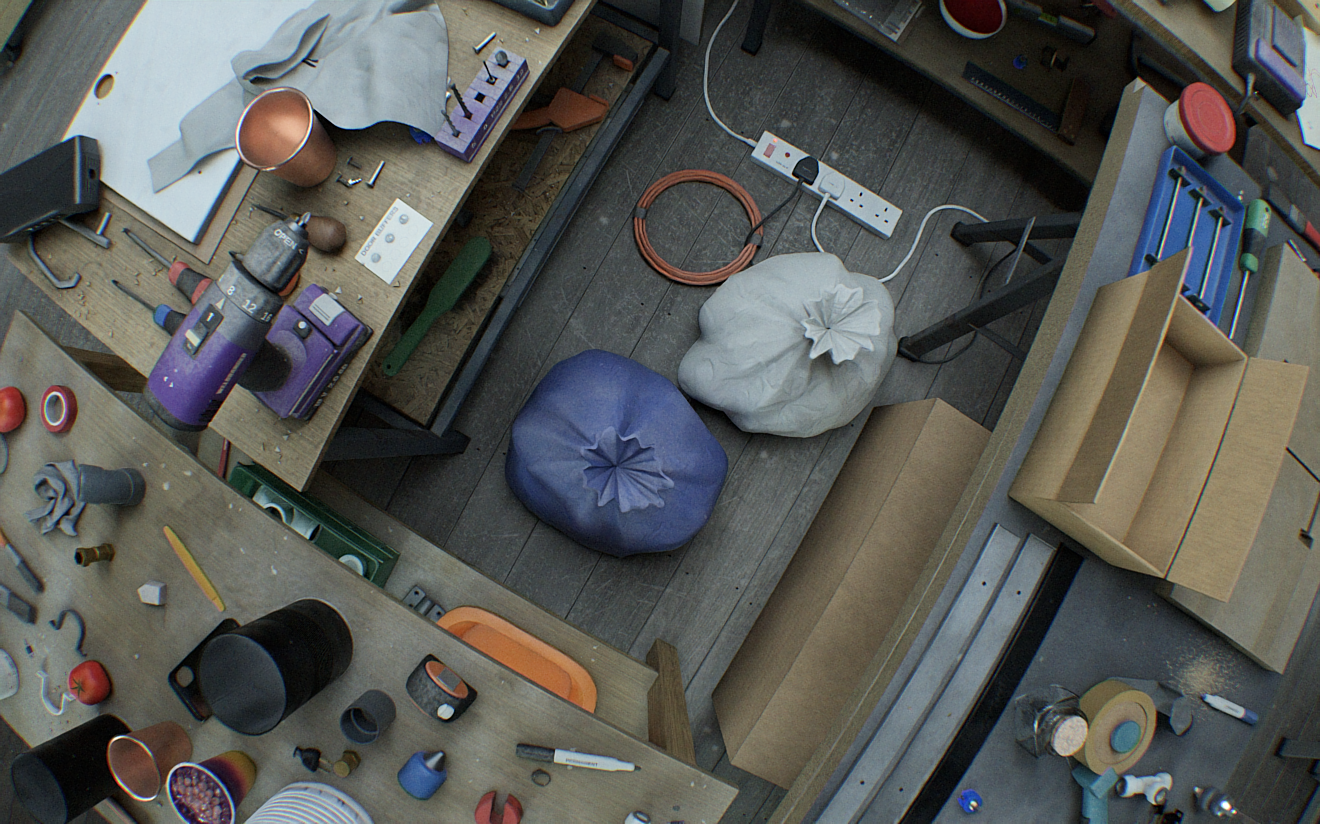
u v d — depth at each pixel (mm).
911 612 818
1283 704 1545
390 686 844
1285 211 785
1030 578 775
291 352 706
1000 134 1614
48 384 860
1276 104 771
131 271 787
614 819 837
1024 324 1593
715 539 1570
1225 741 765
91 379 860
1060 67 1356
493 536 1569
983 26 1303
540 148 1344
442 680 790
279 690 774
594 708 1200
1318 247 788
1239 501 621
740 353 1353
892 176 1608
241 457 1325
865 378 1357
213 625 846
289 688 657
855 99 1615
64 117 1616
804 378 1309
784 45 1622
